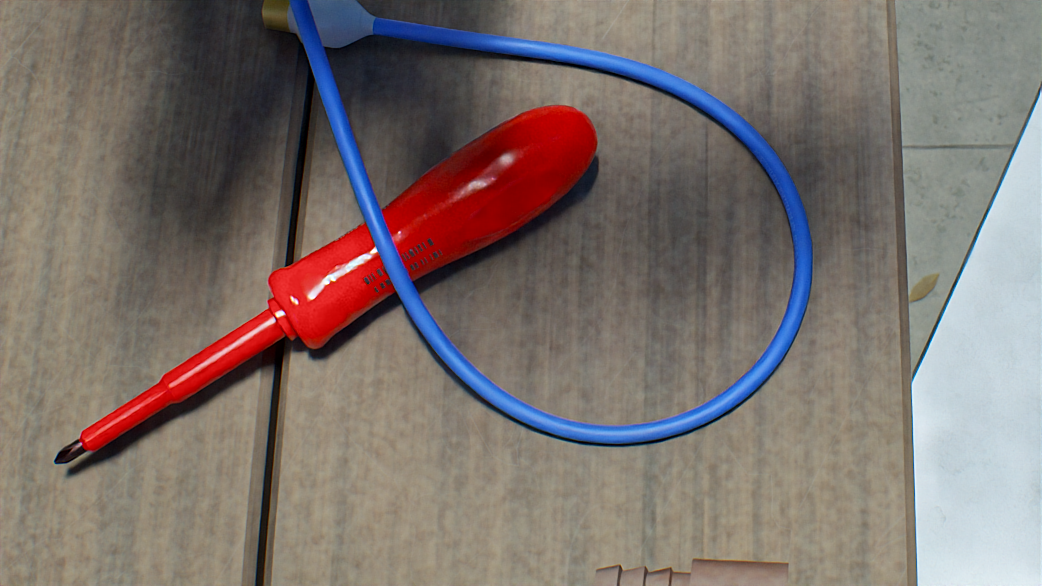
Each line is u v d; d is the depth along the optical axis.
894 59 0.516
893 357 0.468
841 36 0.518
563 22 0.522
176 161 0.501
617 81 0.512
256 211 0.493
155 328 0.475
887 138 0.501
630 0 0.526
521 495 0.450
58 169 0.500
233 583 0.438
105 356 0.470
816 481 0.451
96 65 0.518
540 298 0.478
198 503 0.449
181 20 0.525
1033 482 0.569
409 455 0.456
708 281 0.480
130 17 0.526
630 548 0.443
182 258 0.486
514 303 0.478
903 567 0.438
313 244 0.487
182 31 0.523
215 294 0.480
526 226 0.489
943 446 0.576
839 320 0.474
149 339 0.473
